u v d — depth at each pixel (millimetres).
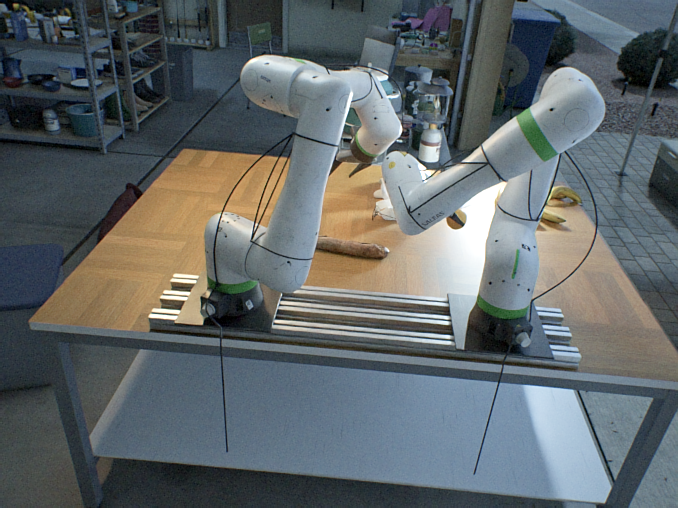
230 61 7510
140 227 1962
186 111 5606
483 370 1489
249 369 2211
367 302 1625
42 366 2324
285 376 2192
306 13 7903
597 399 2538
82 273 1701
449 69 5109
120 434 1906
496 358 1482
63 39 4305
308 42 8097
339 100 1246
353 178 2455
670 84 8067
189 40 8193
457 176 1337
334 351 1487
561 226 2192
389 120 1660
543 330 1539
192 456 1849
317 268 1814
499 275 1411
